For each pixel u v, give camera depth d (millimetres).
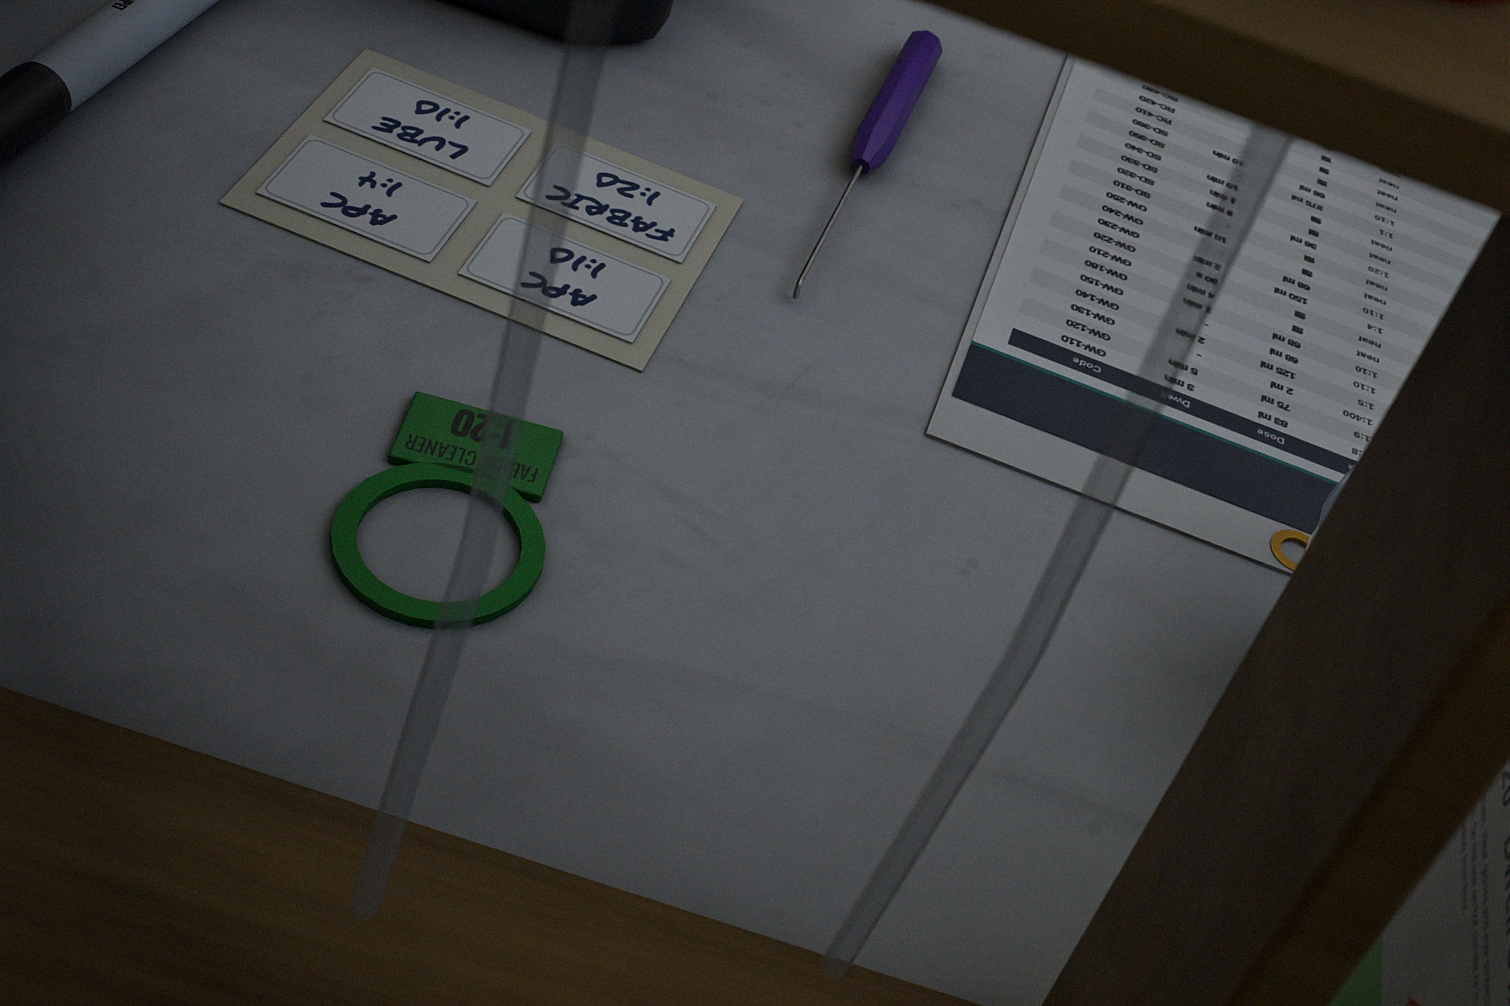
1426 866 251
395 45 630
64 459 481
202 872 406
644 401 555
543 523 513
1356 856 251
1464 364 268
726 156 642
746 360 579
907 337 607
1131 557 570
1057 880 485
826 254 623
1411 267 714
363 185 578
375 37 630
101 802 410
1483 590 231
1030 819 495
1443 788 242
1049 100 721
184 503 483
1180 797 340
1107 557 567
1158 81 190
